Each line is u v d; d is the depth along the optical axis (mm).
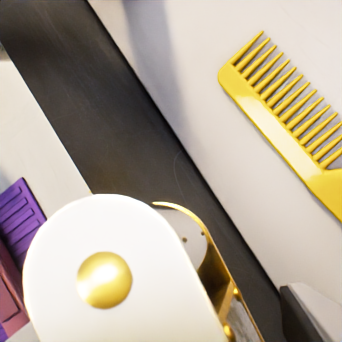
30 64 354
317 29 386
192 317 89
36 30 384
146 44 449
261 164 414
